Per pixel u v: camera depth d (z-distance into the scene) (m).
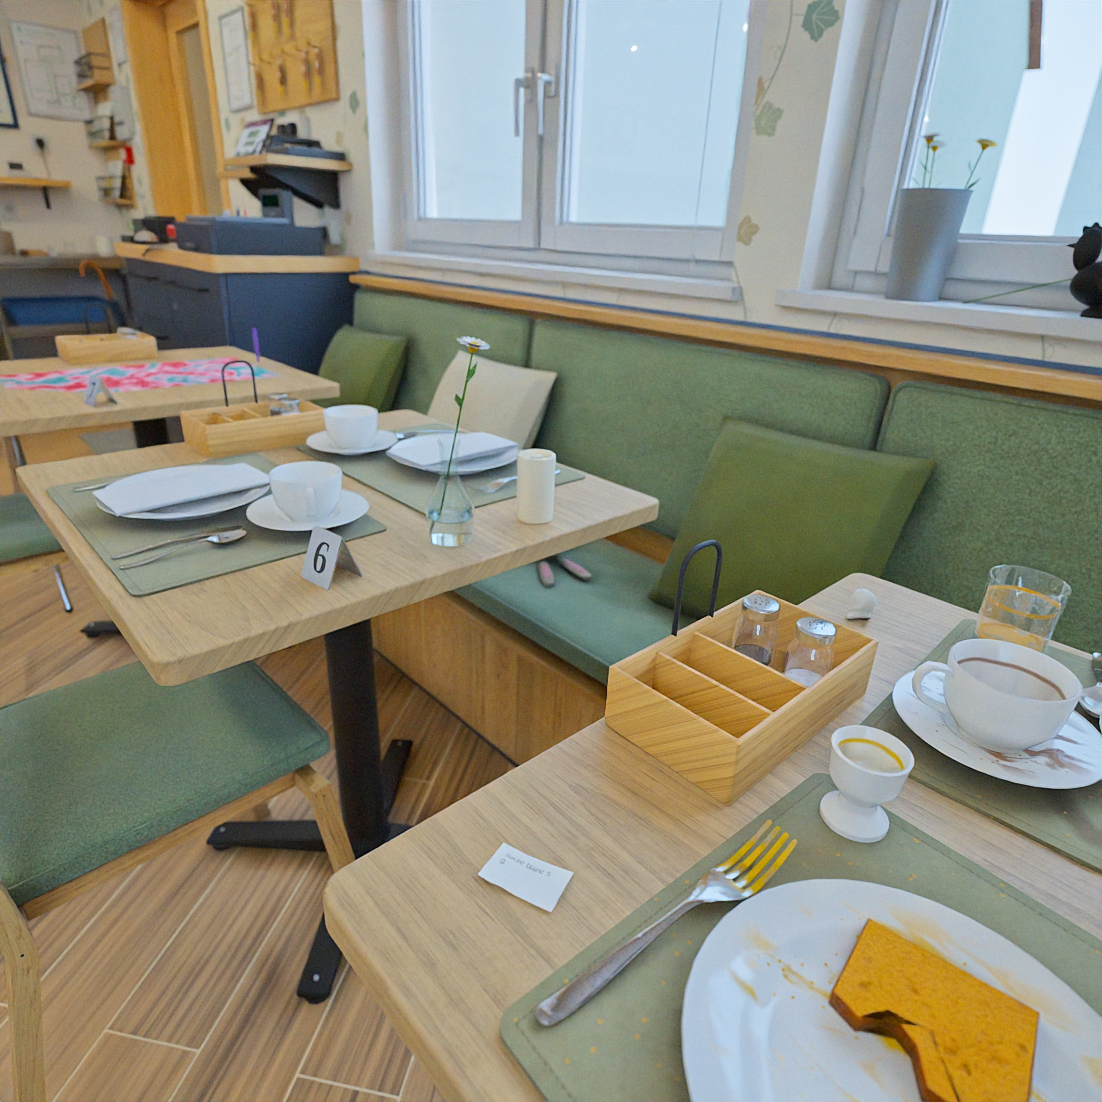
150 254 2.554
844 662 0.572
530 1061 0.337
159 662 0.633
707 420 1.459
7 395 1.495
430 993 0.368
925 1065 0.322
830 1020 0.353
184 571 0.785
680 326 1.472
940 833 0.482
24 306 3.835
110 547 0.834
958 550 1.150
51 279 4.252
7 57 3.821
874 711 0.599
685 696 0.574
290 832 1.358
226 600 0.737
